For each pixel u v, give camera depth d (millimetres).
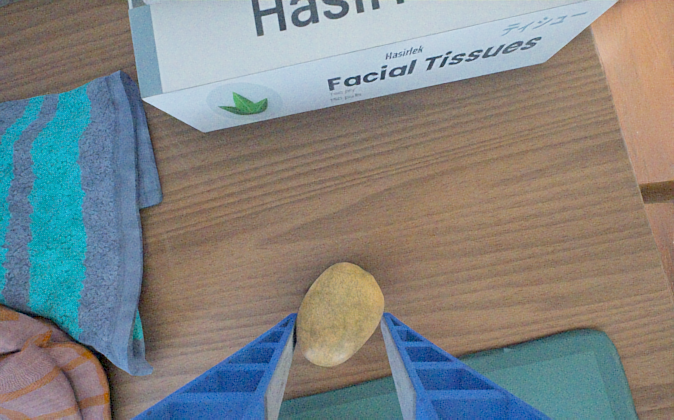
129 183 151
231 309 153
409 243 146
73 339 147
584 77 141
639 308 136
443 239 145
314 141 152
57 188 141
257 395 71
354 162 150
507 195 143
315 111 152
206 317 154
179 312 156
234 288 154
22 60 168
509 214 143
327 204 150
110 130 151
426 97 148
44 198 139
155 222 158
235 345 153
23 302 132
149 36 113
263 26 109
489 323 142
